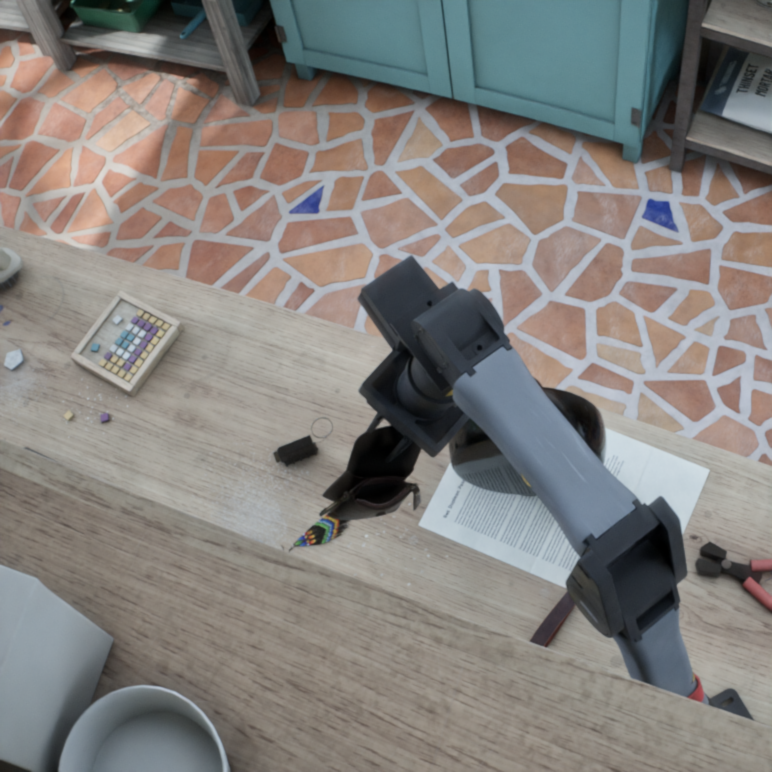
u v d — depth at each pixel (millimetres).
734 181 2632
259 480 1373
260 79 2756
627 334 2474
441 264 2538
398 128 2686
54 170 2662
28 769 494
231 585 572
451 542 1346
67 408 1409
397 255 2549
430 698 552
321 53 2591
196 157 2665
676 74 2746
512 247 2555
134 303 1446
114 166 2662
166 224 2589
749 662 1296
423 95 2726
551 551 1342
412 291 968
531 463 886
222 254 2554
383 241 2562
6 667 455
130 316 1445
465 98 2588
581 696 553
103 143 2690
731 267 2541
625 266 2540
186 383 1421
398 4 2349
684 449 1390
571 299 2507
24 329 1454
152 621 564
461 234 2569
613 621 920
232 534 582
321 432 1396
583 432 1219
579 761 542
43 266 1492
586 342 2468
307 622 565
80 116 2728
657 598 945
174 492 1367
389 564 1336
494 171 2635
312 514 1357
